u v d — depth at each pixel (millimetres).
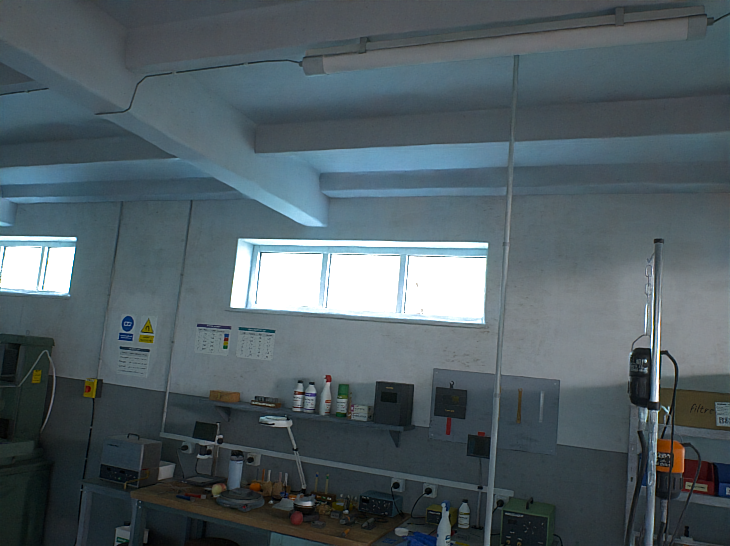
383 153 3587
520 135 2829
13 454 4134
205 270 4555
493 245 3770
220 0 2200
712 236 3319
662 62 2301
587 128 2716
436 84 2675
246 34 2267
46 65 2162
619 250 3490
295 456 3843
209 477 4083
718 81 2390
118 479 3926
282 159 3650
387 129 3081
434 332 3827
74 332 4957
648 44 2194
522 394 3555
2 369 4764
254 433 4195
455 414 3645
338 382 4019
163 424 4469
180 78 2799
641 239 3454
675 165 3265
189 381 4461
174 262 4676
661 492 1738
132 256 4844
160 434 4466
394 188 3897
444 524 2978
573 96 2649
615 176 3389
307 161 3864
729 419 2838
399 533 3217
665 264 3388
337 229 4192
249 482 4153
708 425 2868
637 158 3258
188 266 4620
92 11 2319
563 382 3497
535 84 2581
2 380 4745
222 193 4418
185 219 4699
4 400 4668
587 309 3508
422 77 2625
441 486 3667
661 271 1740
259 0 2177
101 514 4582
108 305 4848
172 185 4565
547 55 2344
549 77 2509
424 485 3651
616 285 3468
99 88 2376
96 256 4990
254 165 3383
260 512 3424
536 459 3488
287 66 2648
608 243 3519
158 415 4519
